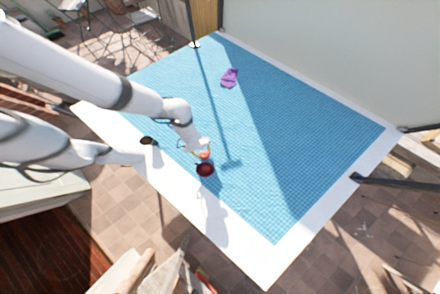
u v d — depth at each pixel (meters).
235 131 0.675
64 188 1.147
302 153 0.642
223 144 0.652
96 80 0.141
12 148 0.146
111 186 1.378
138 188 1.376
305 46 0.665
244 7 0.699
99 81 0.143
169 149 0.641
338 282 1.153
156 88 0.752
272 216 0.556
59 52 0.117
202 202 0.571
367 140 0.667
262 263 0.506
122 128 0.674
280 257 0.513
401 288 1.145
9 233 1.239
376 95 0.642
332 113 0.714
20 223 1.265
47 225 1.263
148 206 1.323
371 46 0.520
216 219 0.551
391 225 1.294
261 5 0.643
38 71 0.116
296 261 1.196
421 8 0.392
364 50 0.542
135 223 1.276
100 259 1.185
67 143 0.219
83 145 0.341
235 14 0.760
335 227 1.284
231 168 0.616
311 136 0.671
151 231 1.256
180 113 0.285
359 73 0.614
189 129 0.362
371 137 0.672
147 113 0.227
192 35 0.779
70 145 0.229
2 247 1.205
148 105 0.208
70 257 1.188
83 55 1.938
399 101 0.604
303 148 0.650
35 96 1.614
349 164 0.628
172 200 0.572
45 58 0.112
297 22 0.608
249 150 0.644
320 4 0.516
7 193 0.856
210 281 1.146
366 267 1.188
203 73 0.789
